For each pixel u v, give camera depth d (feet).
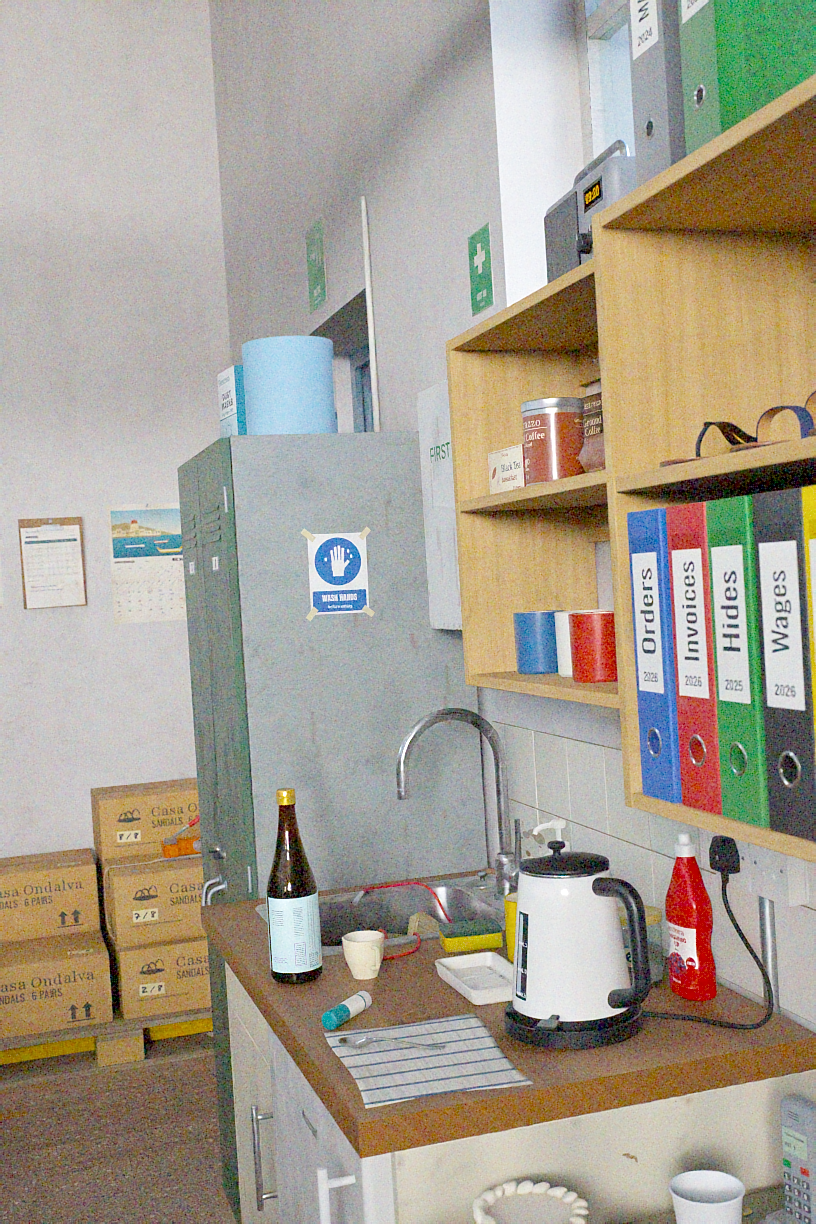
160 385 16.711
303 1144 6.029
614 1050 5.413
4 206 16.138
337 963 6.899
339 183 11.674
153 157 16.681
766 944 5.786
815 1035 5.446
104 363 16.502
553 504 6.814
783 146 4.097
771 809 4.126
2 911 14.789
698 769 4.541
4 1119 12.732
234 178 16.030
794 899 5.518
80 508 16.416
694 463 4.399
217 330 16.929
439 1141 4.934
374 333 10.905
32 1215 10.702
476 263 8.677
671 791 4.713
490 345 6.936
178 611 16.723
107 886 14.825
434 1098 5.026
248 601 8.531
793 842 3.992
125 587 16.526
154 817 15.273
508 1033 5.656
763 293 5.149
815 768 3.904
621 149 5.789
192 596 10.013
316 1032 5.850
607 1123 5.143
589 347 7.086
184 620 16.807
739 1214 4.593
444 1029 5.776
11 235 16.163
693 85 4.333
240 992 7.896
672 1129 5.229
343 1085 5.211
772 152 4.151
